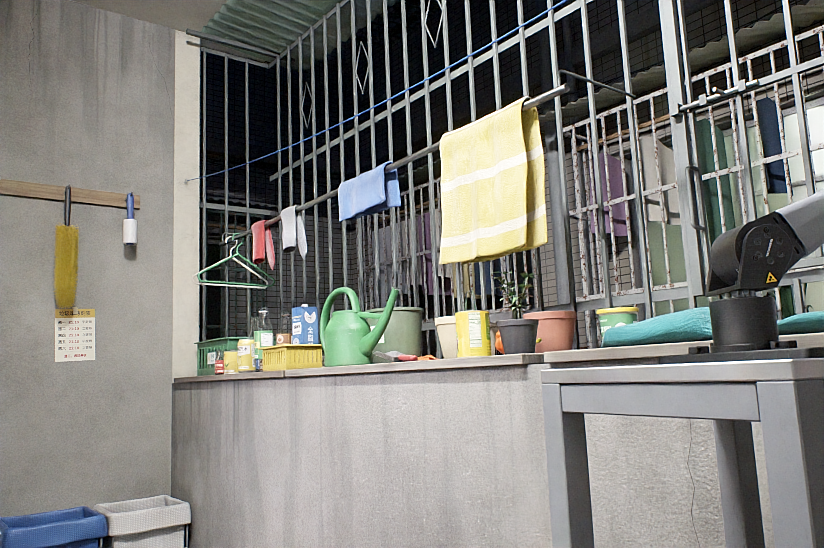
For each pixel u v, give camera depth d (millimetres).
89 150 2909
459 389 1486
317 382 1976
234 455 2410
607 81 4306
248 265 3262
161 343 2976
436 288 2301
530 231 1617
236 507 2372
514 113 1614
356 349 1956
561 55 4664
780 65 3559
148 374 2924
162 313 2997
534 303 4958
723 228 3312
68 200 2735
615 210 4105
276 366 2198
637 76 3525
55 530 2359
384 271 5843
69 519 2629
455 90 5652
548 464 786
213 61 6178
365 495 1749
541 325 1656
